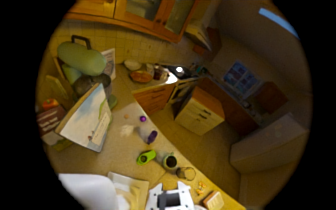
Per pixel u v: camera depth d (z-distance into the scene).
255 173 0.924
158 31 0.616
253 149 1.033
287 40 0.460
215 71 2.752
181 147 1.309
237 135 2.325
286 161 0.508
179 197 0.087
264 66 1.583
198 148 1.418
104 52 0.358
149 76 0.777
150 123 0.480
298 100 0.834
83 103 0.144
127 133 0.370
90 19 0.219
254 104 2.133
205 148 1.475
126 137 0.353
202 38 0.934
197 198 0.242
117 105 0.456
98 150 0.230
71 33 0.255
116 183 0.178
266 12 0.378
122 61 0.836
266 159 0.770
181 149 1.279
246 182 0.921
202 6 0.750
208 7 0.723
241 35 1.405
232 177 1.102
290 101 1.076
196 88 1.561
